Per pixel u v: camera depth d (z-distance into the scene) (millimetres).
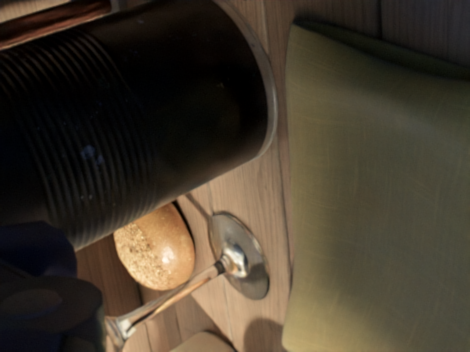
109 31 310
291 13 305
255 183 377
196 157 313
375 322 327
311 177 317
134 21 319
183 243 450
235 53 322
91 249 534
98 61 294
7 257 128
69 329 90
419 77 248
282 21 312
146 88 295
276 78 330
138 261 460
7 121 265
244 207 395
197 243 460
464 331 282
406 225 287
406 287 301
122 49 301
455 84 238
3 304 97
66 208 275
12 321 93
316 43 282
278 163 355
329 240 323
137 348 590
